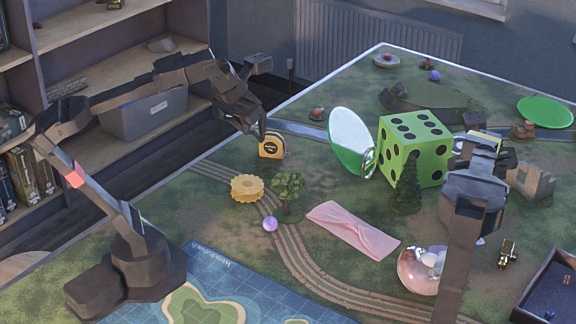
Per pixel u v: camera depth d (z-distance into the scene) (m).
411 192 1.502
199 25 3.400
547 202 1.561
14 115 2.602
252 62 1.190
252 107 1.164
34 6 2.789
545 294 1.276
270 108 3.831
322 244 1.443
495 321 1.230
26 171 2.700
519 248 1.419
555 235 1.455
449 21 3.043
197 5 3.335
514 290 1.303
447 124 1.903
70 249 1.420
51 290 1.304
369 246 1.423
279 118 1.930
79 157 3.146
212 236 1.466
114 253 1.285
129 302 1.274
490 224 0.852
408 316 1.251
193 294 1.304
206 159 1.740
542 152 1.771
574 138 1.834
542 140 1.829
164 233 1.342
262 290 1.314
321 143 1.809
